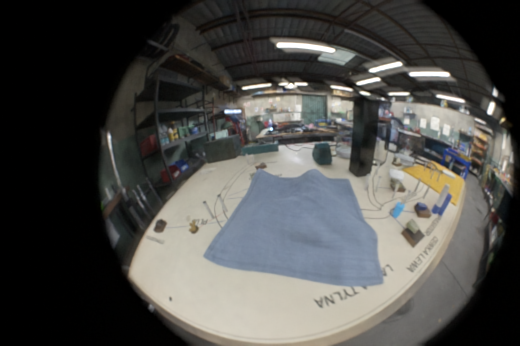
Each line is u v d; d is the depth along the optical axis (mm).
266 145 538
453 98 1159
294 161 436
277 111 5519
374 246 123
